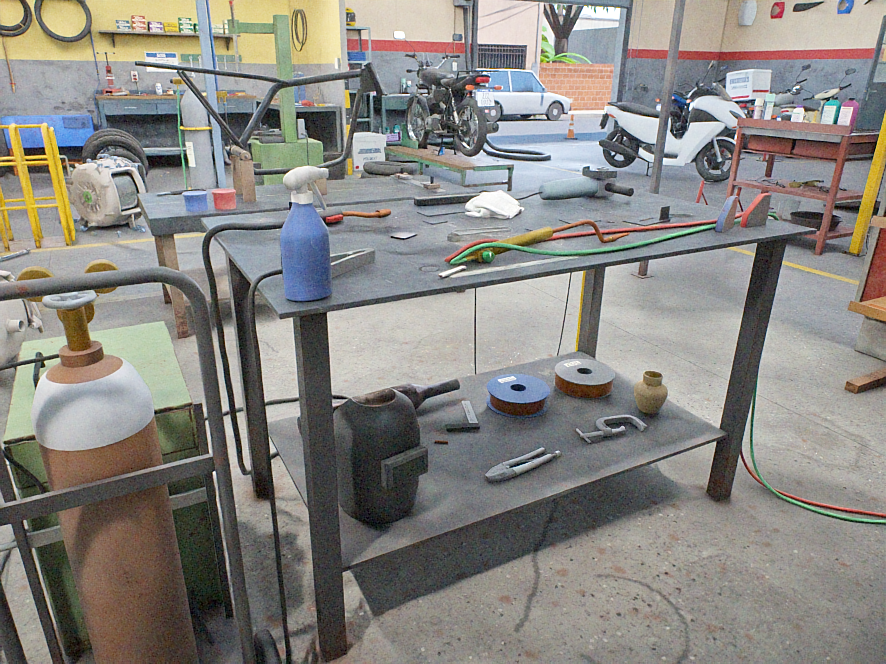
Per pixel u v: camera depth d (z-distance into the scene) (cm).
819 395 261.0
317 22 796.0
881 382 269.1
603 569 167.9
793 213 499.1
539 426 190.6
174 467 100.9
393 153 808.5
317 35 803.9
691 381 271.6
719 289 388.9
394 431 140.0
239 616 113.8
